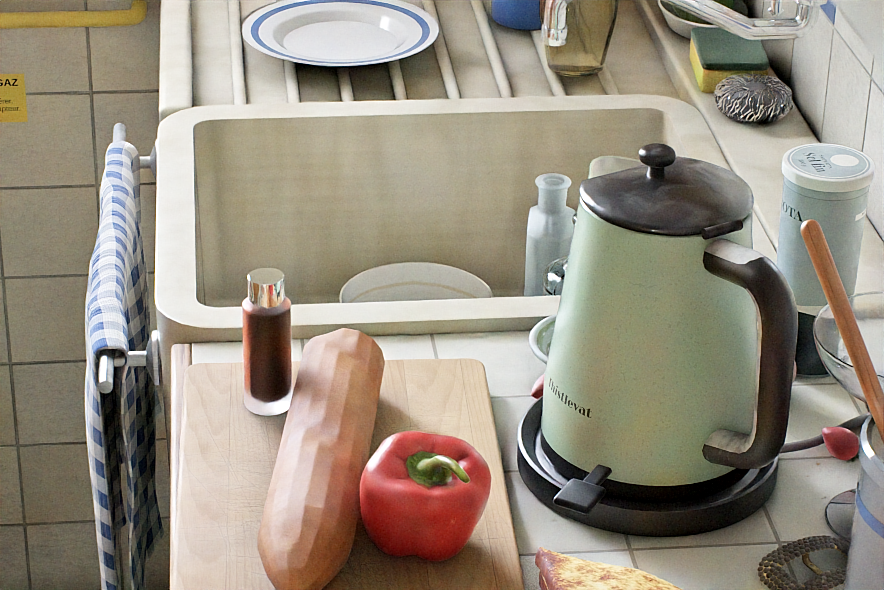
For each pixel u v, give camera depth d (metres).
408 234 2.068
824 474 1.499
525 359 1.633
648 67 2.180
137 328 1.896
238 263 2.062
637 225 1.360
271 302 1.476
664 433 1.407
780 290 1.321
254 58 2.178
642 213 1.366
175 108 2.017
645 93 2.126
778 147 1.958
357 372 1.484
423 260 2.082
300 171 2.026
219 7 2.291
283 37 2.191
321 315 1.663
